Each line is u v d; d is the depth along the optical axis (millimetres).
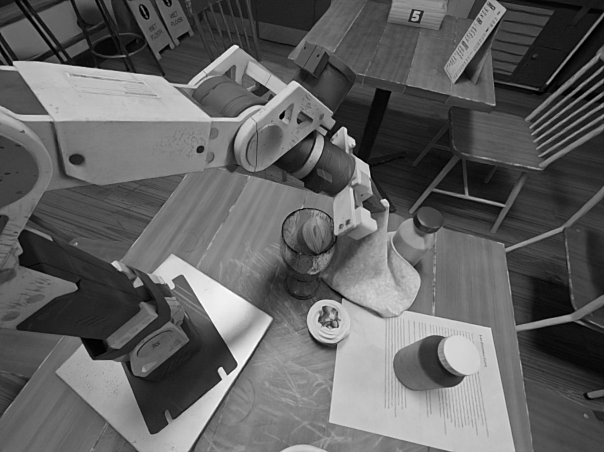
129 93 154
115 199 1490
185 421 355
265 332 427
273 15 2439
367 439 363
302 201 587
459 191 1641
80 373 380
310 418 373
